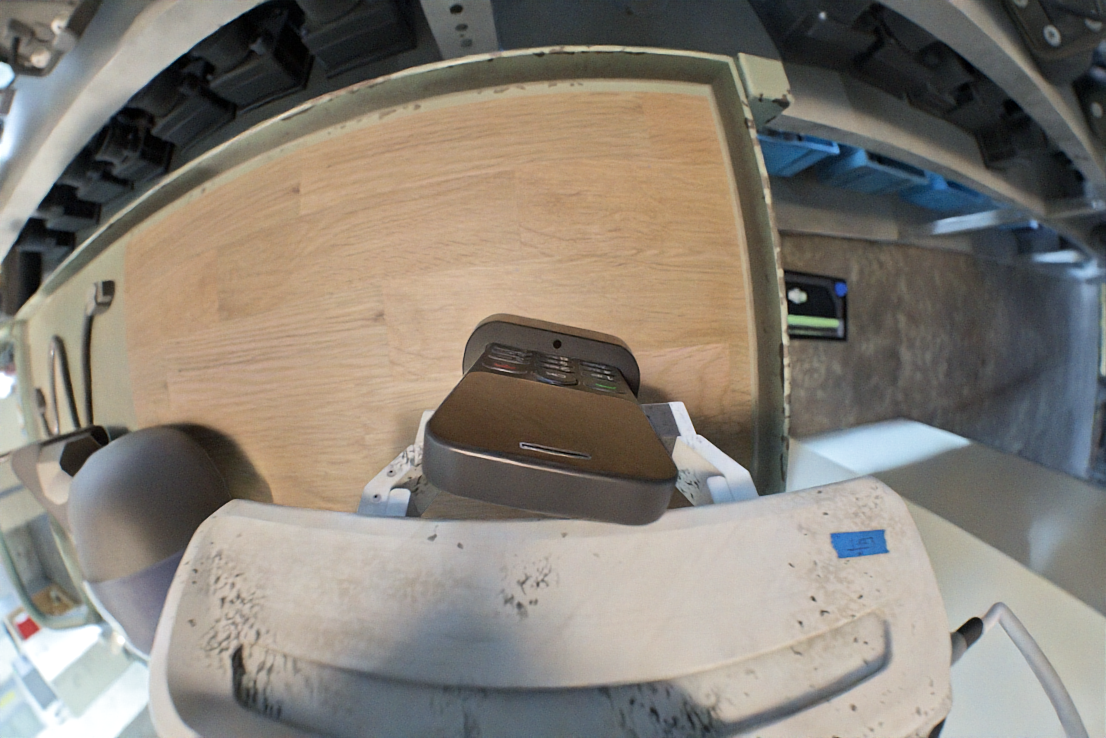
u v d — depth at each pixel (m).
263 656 0.055
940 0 0.068
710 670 0.057
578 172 0.189
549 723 0.052
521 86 0.182
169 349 0.197
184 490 0.144
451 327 0.198
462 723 0.051
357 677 0.056
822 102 0.300
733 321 0.199
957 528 0.402
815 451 0.937
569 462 0.080
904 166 0.720
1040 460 1.188
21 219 0.101
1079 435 1.202
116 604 0.093
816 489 0.086
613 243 0.194
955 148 0.297
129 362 0.197
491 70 0.164
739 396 0.205
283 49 0.232
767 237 0.170
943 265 1.023
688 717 0.051
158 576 0.113
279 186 0.186
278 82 0.267
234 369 0.200
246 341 0.198
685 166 0.188
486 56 0.152
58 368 0.196
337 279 0.194
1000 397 1.106
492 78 0.172
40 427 0.205
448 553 0.077
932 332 1.060
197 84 0.219
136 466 0.130
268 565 0.070
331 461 0.207
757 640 0.059
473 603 0.069
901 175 0.657
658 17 0.287
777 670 0.054
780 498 0.085
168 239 0.186
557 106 0.183
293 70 0.264
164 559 0.118
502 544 0.079
